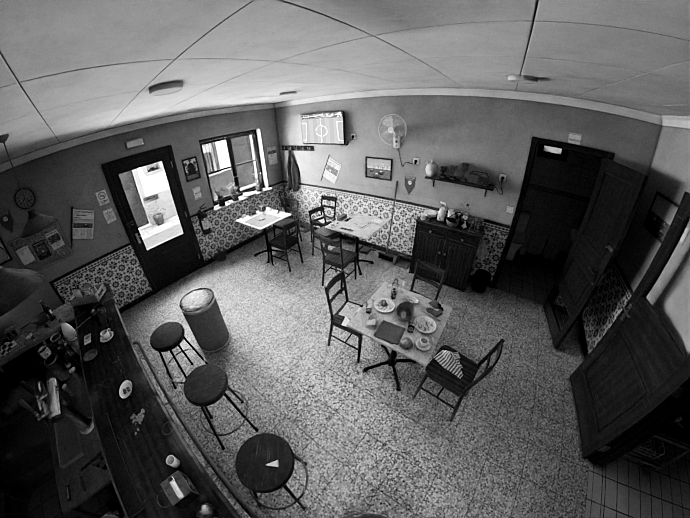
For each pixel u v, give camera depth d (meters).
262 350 2.683
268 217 4.118
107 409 1.074
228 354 2.659
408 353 1.637
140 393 1.180
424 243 3.234
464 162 2.675
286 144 4.710
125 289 3.372
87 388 1.179
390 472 1.485
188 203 3.817
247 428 1.914
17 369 1.449
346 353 2.544
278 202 5.334
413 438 1.681
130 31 0.476
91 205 2.713
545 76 1.071
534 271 3.228
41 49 0.365
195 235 4.068
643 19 0.198
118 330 1.630
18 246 2.100
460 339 2.458
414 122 2.938
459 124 2.559
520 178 2.319
